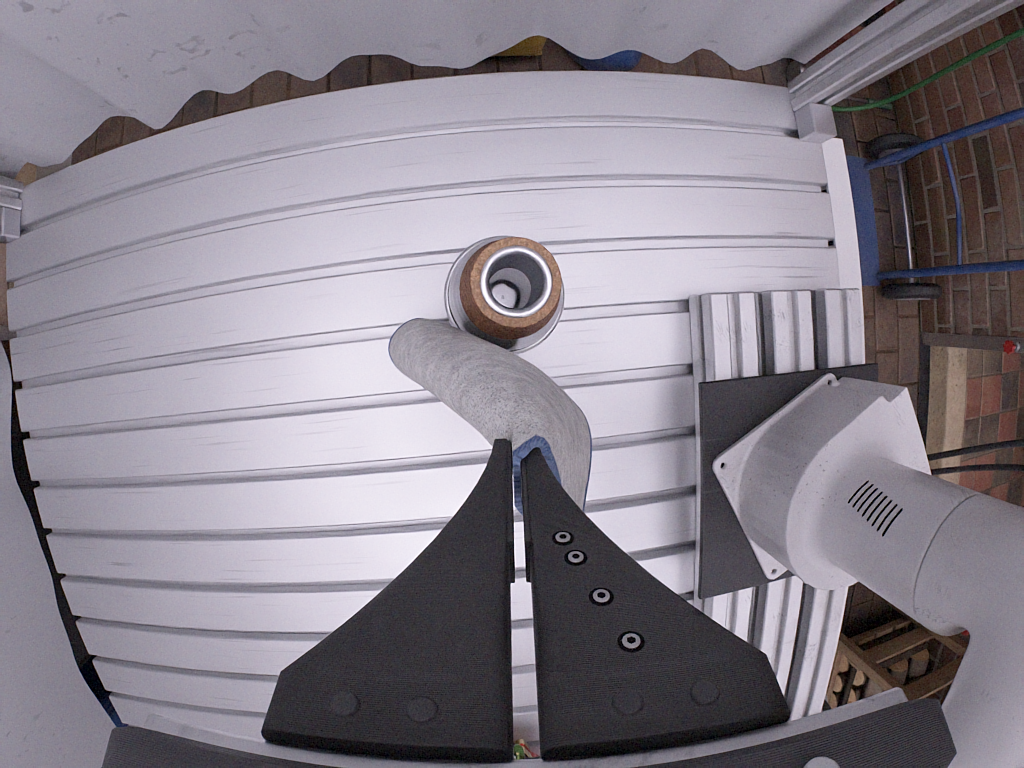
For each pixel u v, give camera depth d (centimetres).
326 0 26.3
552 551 9.7
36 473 36.1
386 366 38.0
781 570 37.3
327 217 36.3
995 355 139.3
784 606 39.6
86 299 34.9
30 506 53.0
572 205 37.7
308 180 35.8
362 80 113.6
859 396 30.4
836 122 124.4
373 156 36.0
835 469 28.7
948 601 17.1
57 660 35.4
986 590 14.9
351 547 39.4
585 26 31.8
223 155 34.8
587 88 36.6
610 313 40.1
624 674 6.9
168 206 34.8
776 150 38.3
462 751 5.9
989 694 12.9
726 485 35.8
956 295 116.2
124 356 35.9
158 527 37.8
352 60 112.6
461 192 38.0
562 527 10.4
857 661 118.3
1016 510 16.2
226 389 37.1
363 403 39.3
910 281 121.2
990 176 93.9
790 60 120.4
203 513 38.0
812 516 28.9
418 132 37.2
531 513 11.0
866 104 117.9
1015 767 10.4
